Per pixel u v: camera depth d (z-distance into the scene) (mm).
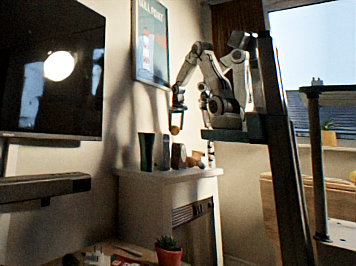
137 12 1652
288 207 1051
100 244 1068
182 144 1495
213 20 2547
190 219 1339
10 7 902
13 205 890
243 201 2123
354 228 1114
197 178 1369
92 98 1147
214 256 1504
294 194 1049
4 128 820
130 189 1242
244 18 2375
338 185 1511
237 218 2121
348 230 1079
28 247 908
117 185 1312
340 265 876
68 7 1118
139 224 1176
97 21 1254
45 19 1012
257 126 1118
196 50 1453
